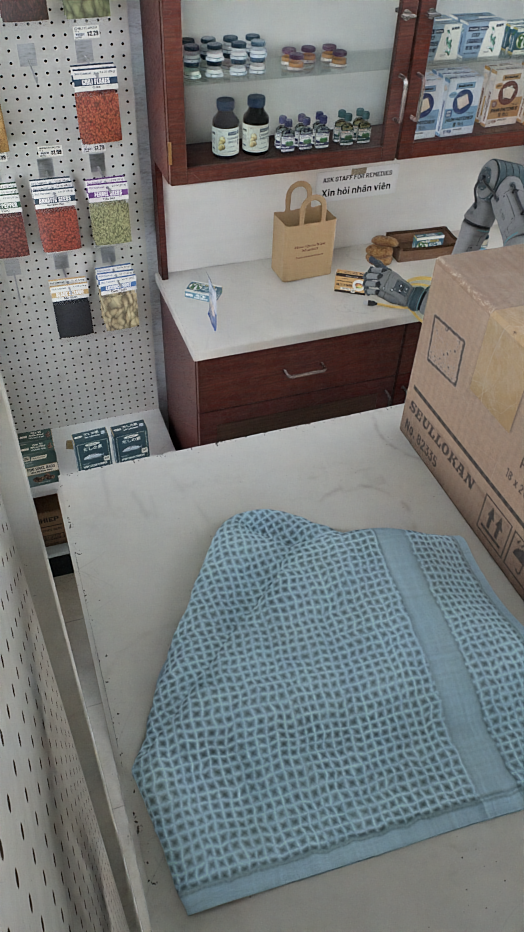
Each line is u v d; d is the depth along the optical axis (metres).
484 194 1.747
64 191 1.787
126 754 0.420
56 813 0.430
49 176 1.875
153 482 0.576
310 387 2.126
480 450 0.513
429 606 0.468
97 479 0.577
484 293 0.484
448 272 0.507
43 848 0.335
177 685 0.430
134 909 1.188
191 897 0.358
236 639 0.444
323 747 0.416
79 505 0.556
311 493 0.572
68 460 2.292
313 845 0.385
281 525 0.521
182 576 0.511
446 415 0.547
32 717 0.413
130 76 1.787
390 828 0.392
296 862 0.378
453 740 0.428
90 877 0.595
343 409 2.226
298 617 0.457
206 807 0.387
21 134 1.792
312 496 0.569
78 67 1.650
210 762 0.401
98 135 1.720
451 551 0.515
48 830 0.370
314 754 0.413
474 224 1.816
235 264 2.230
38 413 2.339
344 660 0.441
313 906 0.367
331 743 0.417
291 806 0.396
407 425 0.610
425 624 0.458
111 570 0.513
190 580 0.509
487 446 0.504
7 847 0.242
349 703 0.424
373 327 2.041
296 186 2.079
